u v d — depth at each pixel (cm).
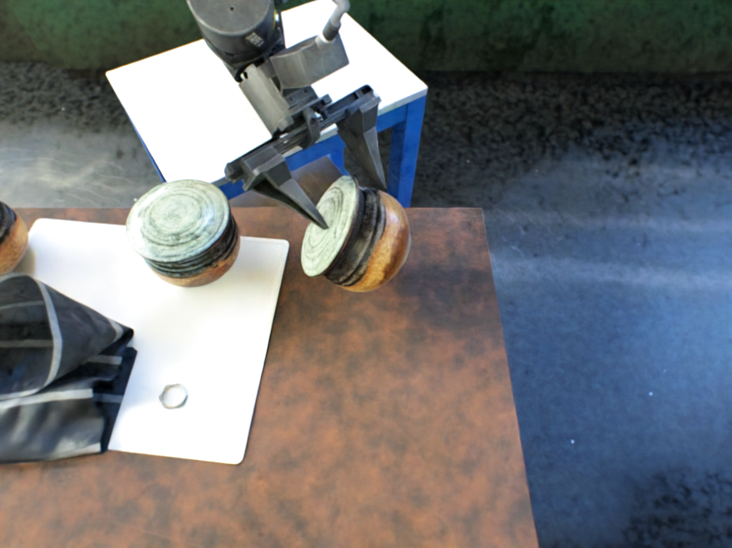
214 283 52.9
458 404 46.3
